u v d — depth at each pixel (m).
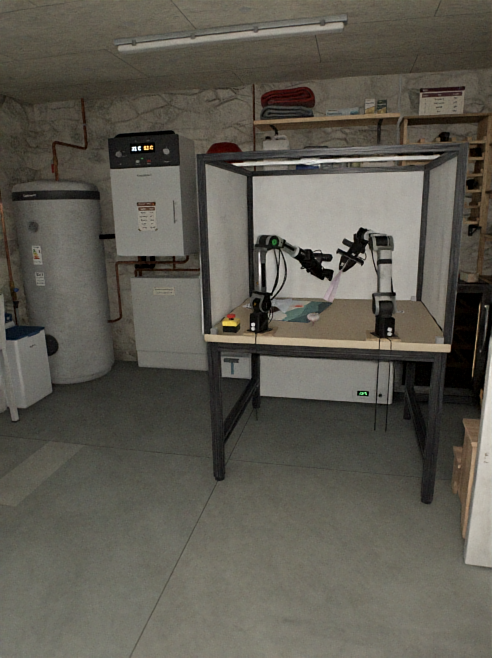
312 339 1.986
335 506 2.065
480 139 2.995
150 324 3.868
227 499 2.133
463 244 3.347
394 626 1.449
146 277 3.796
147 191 3.381
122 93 3.545
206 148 3.574
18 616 1.505
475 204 3.088
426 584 1.612
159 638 1.424
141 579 1.665
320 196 2.751
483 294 2.846
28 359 3.186
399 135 3.261
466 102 3.119
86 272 3.505
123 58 2.738
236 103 3.445
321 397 3.161
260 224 2.876
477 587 1.590
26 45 2.465
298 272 2.895
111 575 1.684
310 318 2.152
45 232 3.314
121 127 3.676
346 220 2.751
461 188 1.713
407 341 1.917
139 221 3.449
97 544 1.848
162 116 3.585
